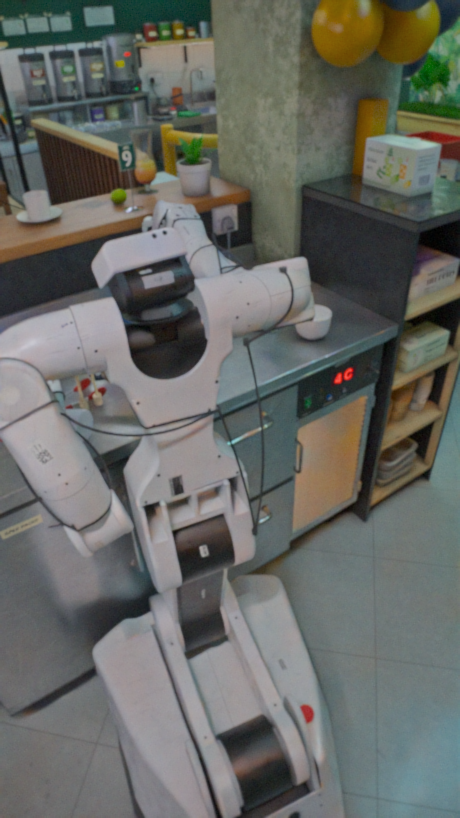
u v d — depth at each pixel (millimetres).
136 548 1330
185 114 4673
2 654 1313
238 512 967
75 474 757
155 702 1248
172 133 3383
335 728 1530
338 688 1622
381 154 1593
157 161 5114
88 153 2278
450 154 3166
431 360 1859
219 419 1338
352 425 1784
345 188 1655
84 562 1317
